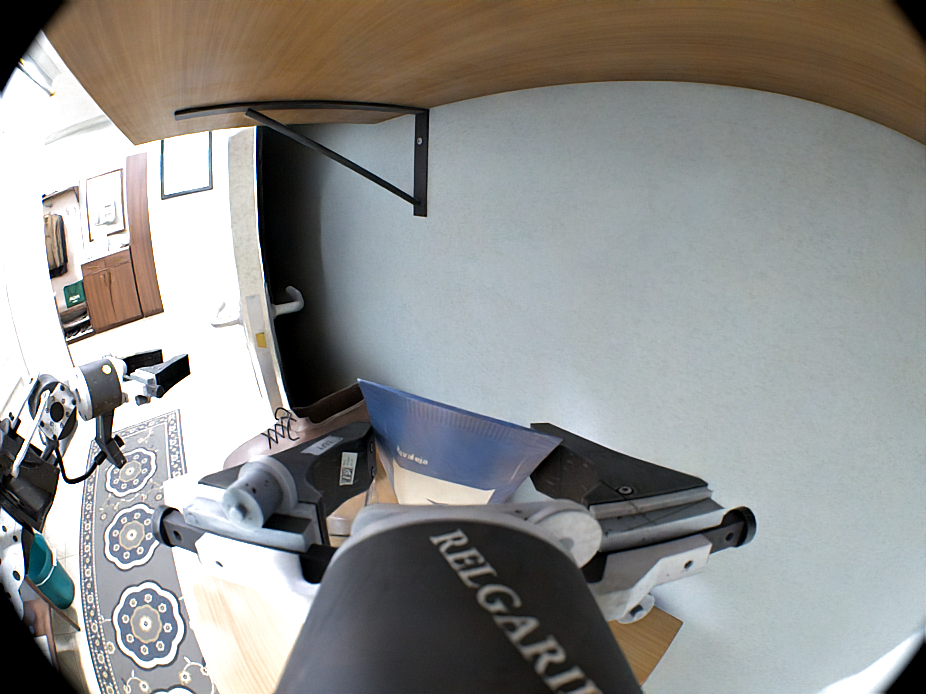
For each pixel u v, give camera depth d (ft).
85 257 8.070
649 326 0.808
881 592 0.305
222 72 0.459
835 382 0.485
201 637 0.603
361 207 1.682
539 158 0.897
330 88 0.765
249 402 6.444
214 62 0.398
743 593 0.691
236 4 0.240
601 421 0.983
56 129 4.425
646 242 0.757
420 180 1.268
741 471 0.687
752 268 0.589
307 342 3.068
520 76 0.725
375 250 1.674
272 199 3.068
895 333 0.355
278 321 3.955
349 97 0.890
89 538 2.412
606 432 0.978
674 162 0.646
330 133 1.780
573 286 0.941
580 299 0.936
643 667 0.676
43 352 3.623
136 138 0.655
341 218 1.888
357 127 1.540
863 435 0.433
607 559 0.238
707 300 0.684
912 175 0.236
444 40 0.509
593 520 0.207
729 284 0.637
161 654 1.621
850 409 0.459
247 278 1.429
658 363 0.812
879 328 0.386
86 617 1.291
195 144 5.710
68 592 1.315
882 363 0.388
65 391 0.538
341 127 1.665
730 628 0.721
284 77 0.601
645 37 0.396
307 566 0.227
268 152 2.957
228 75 0.487
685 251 0.693
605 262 0.851
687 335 0.740
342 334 2.294
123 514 3.152
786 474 0.594
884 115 0.219
